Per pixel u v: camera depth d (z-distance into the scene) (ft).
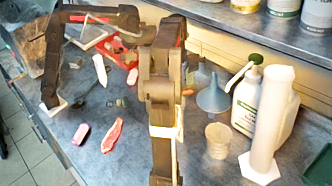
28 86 4.108
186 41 3.622
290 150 2.569
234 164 2.566
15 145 6.842
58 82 3.509
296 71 2.419
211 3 2.380
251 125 2.618
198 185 2.477
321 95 2.458
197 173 2.566
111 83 3.802
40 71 4.175
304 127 2.706
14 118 7.611
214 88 3.049
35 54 4.014
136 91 3.583
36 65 4.093
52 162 6.236
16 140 6.964
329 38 1.744
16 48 3.874
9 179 6.101
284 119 2.304
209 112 3.077
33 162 6.336
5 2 4.481
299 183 2.329
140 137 3.005
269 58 2.580
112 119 3.285
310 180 2.319
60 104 3.600
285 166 2.462
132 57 3.266
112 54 4.323
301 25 1.851
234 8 2.194
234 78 2.279
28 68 4.040
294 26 1.909
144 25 2.922
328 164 2.393
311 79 2.342
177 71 1.744
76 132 3.132
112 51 4.292
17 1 4.413
